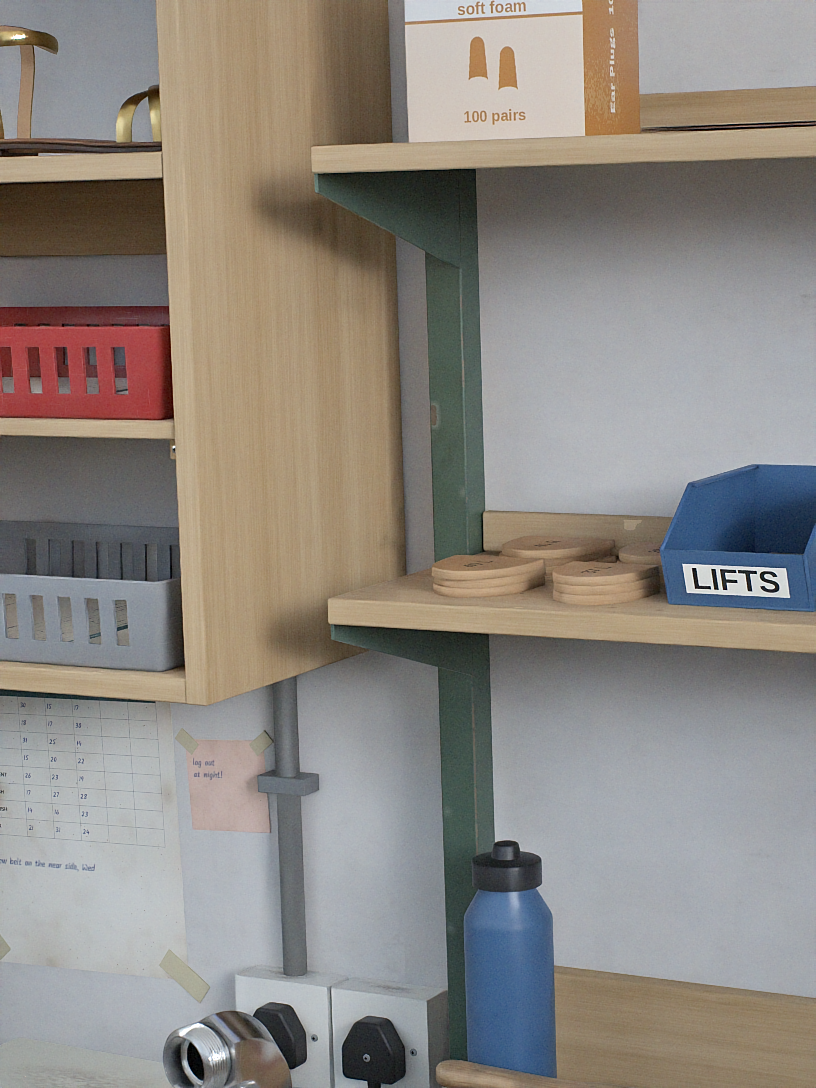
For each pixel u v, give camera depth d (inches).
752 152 64.88
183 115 71.95
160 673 75.27
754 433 77.56
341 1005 85.30
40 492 89.98
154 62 85.59
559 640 81.45
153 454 87.61
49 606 76.66
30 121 81.18
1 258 89.46
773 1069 78.30
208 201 73.14
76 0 86.69
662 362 78.63
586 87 70.40
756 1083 78.62
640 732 80.56
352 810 85.78
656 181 77.97
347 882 86.23
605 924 81.99
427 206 76.38
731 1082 79.00
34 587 76.79
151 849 89.69
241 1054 61.72
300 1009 86.07
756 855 79.29
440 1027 84.64
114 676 75.48
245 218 74.78
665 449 78.95
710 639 67.10
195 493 73.28
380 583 74.56
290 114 76.62
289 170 76.68
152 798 89.39
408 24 72.28
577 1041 81.27
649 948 81.38
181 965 89.72
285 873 86.28
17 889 92.62
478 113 71.72
